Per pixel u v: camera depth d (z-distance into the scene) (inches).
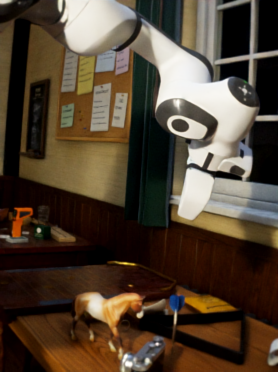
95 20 27.51
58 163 119.33
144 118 75.98
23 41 148.98
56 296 52.24
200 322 48.95
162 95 32.38
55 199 120.43
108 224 95.46
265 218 57.12
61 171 117.44
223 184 71.59
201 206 35.63
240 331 46.94
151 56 34.06
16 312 47.27
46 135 127.56
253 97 31.70
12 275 59.03
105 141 95.90
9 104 148.44
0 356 61.34
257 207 64.13
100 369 36.80
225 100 30.83
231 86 30.96
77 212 108.46
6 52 146.86
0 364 61.46
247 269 61.50
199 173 36.51
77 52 29.30
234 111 30.95
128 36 31.48
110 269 66.24
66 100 115.08
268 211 61.95
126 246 89.02
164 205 75.44
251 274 60.79
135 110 78.31
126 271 65.74
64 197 115.34
